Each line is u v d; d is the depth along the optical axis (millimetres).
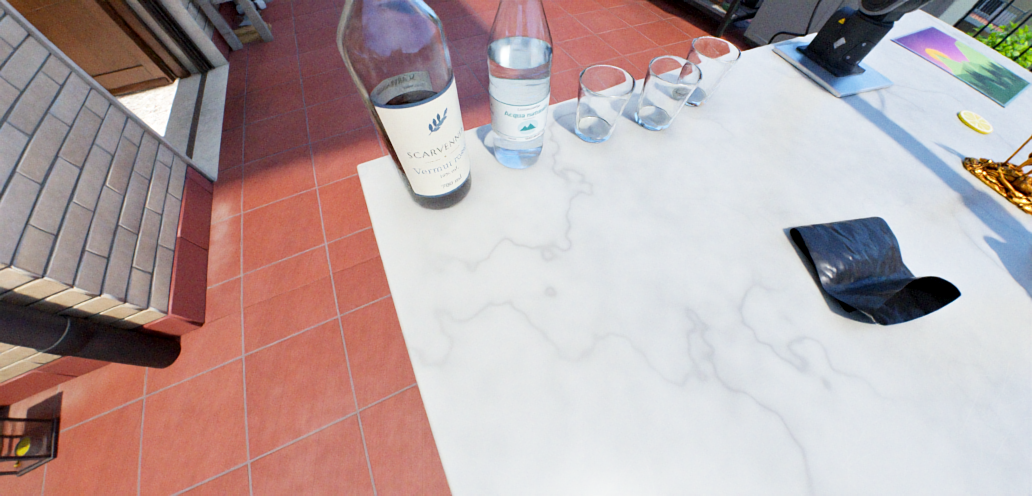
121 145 927
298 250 1150
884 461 215
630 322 274
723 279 297
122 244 820
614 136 405
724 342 265
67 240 677
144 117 1585
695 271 302
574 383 247
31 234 602
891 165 389
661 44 2010
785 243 320
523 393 243
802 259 310
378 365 941
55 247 646
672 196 352
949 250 318
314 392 896
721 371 252
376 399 891
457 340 264
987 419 227
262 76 1775
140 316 830
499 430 229
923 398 238
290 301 1044
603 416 235
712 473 215
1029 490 197
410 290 288
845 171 380
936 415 231
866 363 255
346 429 848
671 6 2346
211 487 762
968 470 208
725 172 374
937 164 393
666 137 406
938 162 396
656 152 390
